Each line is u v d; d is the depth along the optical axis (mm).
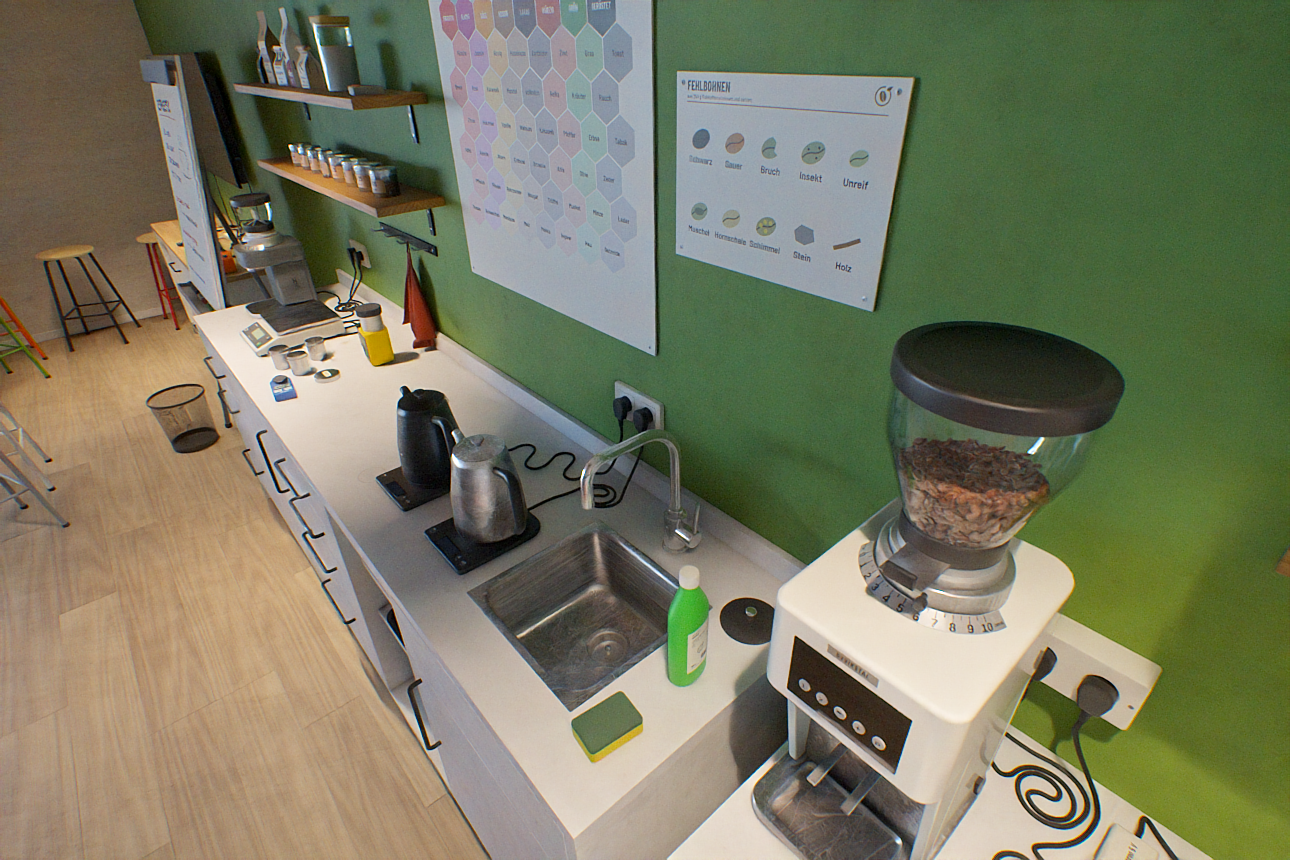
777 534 1239
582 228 1353
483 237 1704
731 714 1047
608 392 1521
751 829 862
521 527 1252
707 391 1245
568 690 1052
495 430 1757
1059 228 699
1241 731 739
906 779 617
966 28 698
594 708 987
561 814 884
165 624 2365
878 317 906
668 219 1157
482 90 1455
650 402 1385
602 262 1342
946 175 768
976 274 783
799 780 885
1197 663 749
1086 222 678
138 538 2785
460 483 1268
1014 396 509
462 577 1279
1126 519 752
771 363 1092
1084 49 628
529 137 1381
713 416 1259
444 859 1664
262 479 2808
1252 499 654
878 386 947
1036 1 643
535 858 1116
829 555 725
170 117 2662
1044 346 587
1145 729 824
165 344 4607
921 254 826
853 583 687
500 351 1894
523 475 1573
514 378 1887
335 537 1626
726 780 1149
